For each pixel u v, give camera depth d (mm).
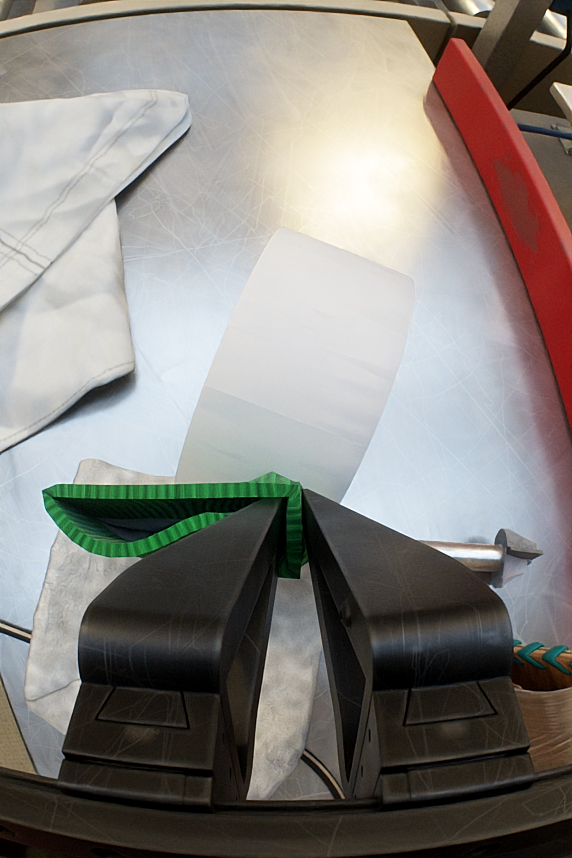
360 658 74
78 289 252
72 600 210
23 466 239
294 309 160
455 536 258
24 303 255
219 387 157
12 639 216
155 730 62
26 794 52
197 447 164
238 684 100
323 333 159
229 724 74
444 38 415
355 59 348
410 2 510
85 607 212
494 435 276
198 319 271
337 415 158
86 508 155
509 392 284
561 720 114
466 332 290
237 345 156
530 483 271
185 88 317
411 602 74
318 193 303
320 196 303
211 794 55
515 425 279
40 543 231
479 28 393
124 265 274
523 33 351
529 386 287
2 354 248
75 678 203
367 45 356
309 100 326
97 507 153
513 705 62
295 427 158
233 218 290
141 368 260
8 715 204
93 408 252
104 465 227
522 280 307
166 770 58
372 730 65
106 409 252
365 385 158
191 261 279
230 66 328
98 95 304
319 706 227
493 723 60
